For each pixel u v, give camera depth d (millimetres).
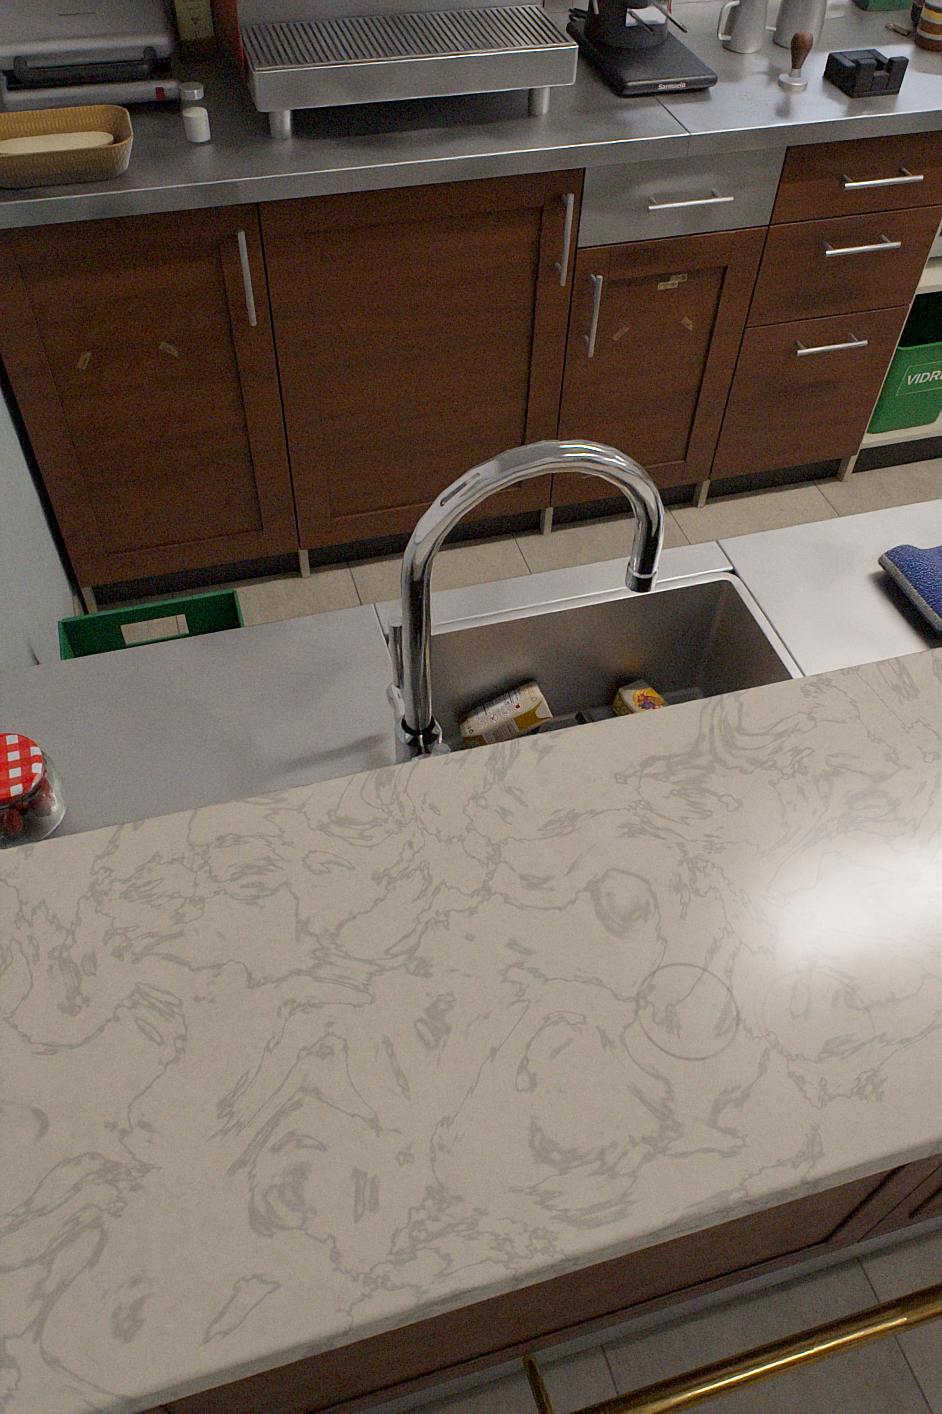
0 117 1745
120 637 1744
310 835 737
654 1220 585
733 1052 647
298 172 1772
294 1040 644
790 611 1175
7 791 905
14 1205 581
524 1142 610
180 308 1921
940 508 1295
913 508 1294
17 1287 556
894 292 2338
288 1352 550
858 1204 1259
